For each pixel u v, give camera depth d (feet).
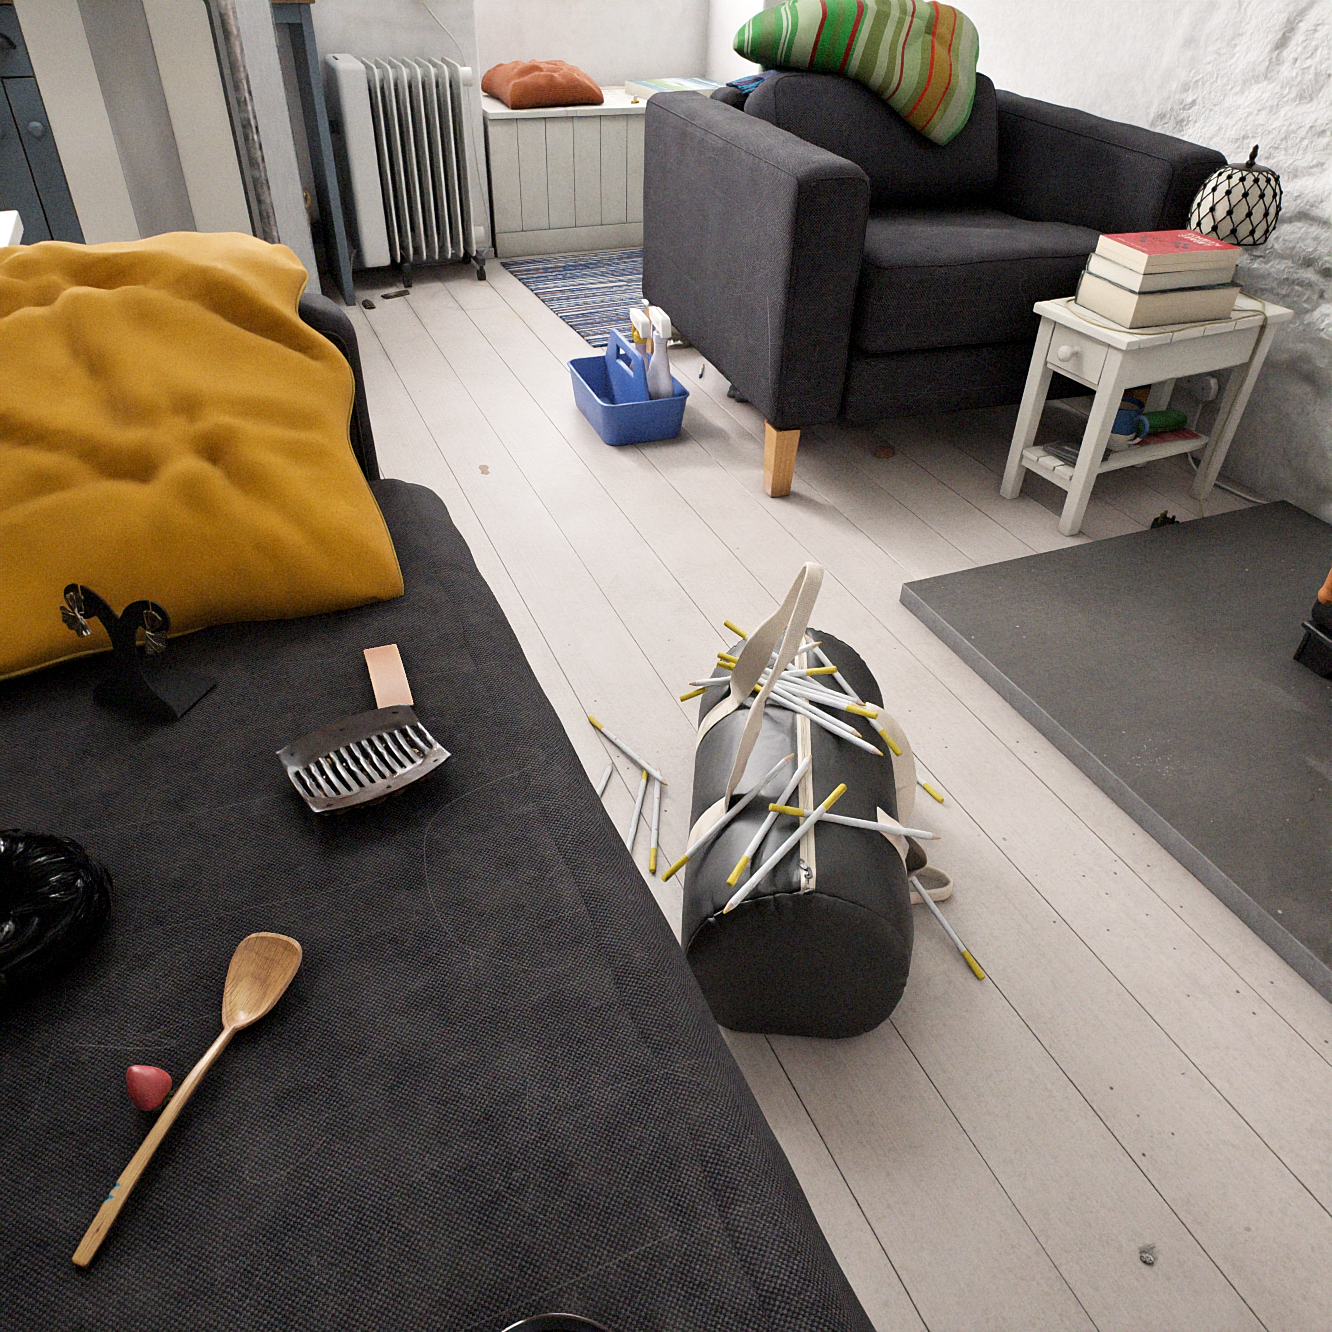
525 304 10.341
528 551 6.482
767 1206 1.903
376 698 2.986
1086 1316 3.047
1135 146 6.915
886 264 6.343
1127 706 5.179
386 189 10.182
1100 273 6.266
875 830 3.646
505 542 6.563
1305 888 4.241
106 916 2.378
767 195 6.239
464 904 2.442
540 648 5.656
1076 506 6.685
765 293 6.497
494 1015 2.200
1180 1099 3.613
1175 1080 3.672
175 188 6.872
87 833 2.582
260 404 3.360
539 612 5.938
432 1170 1.930
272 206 7.357
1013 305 6.713
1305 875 4.299
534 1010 2.213
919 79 7.215
